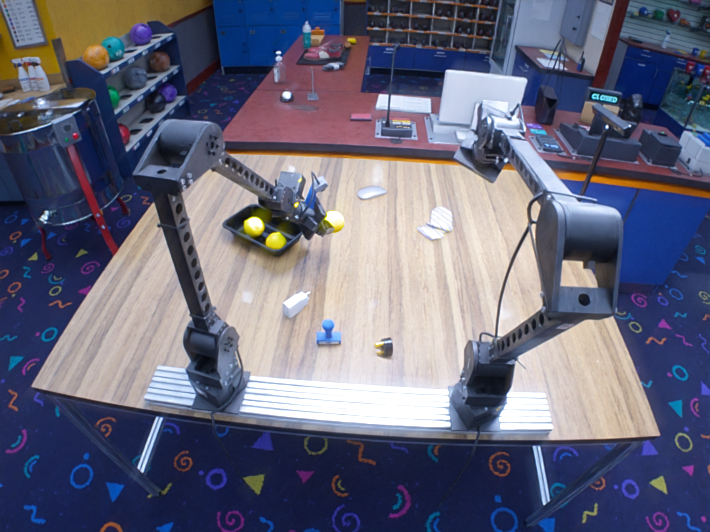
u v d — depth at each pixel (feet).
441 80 17.790
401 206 4.928
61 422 5.590
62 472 5.011
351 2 16.818
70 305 7.387
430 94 16.276
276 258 4.179
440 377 3.201
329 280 3.968
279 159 5.723
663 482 5.116
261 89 7.859
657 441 5.622
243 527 4.772
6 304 7.293
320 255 4.232
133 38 10.781
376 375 3.203
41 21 7.786
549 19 11.440
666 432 5.725
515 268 4.172
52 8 7.767
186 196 4.996
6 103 8.092
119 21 10.496
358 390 3.004
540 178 1.816
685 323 7.467
